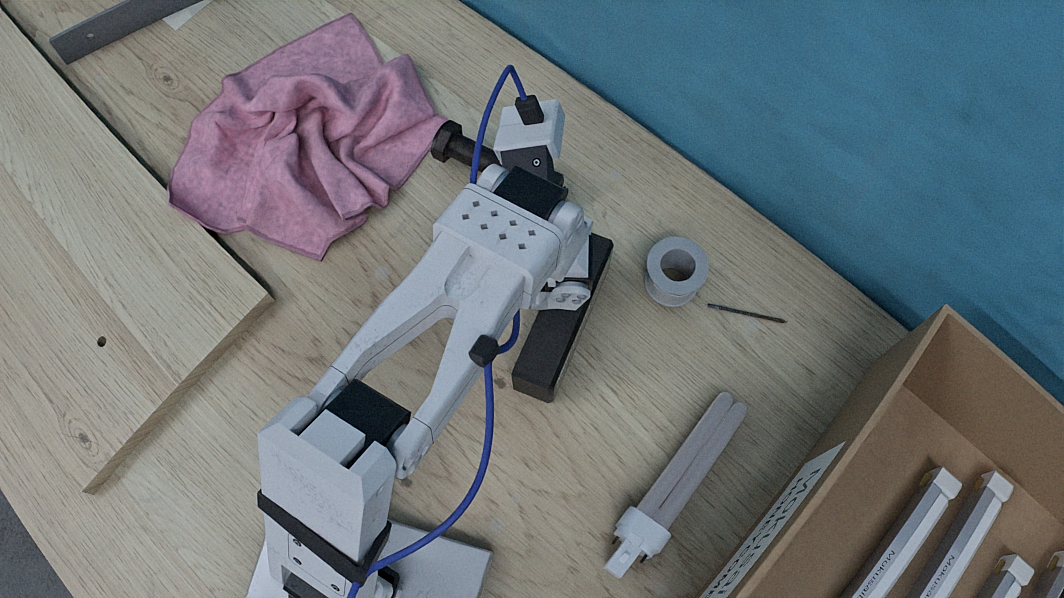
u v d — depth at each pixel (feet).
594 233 1.835
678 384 1.837
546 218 1.204
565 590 1.666
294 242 1.989
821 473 1.431
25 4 2.405
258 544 1.710
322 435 0.947
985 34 1.132
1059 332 1.481
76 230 1.965
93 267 1.921
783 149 1.794
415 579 1.626
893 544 1.586
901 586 1.622
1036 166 1.241
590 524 1.720
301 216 2.012
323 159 1.981
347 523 0.964
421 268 1.141
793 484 1.622
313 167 2.068
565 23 2.057
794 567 1.653
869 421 1.396
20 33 2.271
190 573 1.682
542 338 1.731
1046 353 1.560
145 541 1.709
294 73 2.184
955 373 1.597
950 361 1.581
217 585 1.673
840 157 1.660
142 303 1.879
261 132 2.117
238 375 1.865
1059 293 1.406
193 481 1.766
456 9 2.280
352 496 0.916
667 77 1.917
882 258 1.808
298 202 1.937
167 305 1.875
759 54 1.607
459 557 1.643
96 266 1.922
